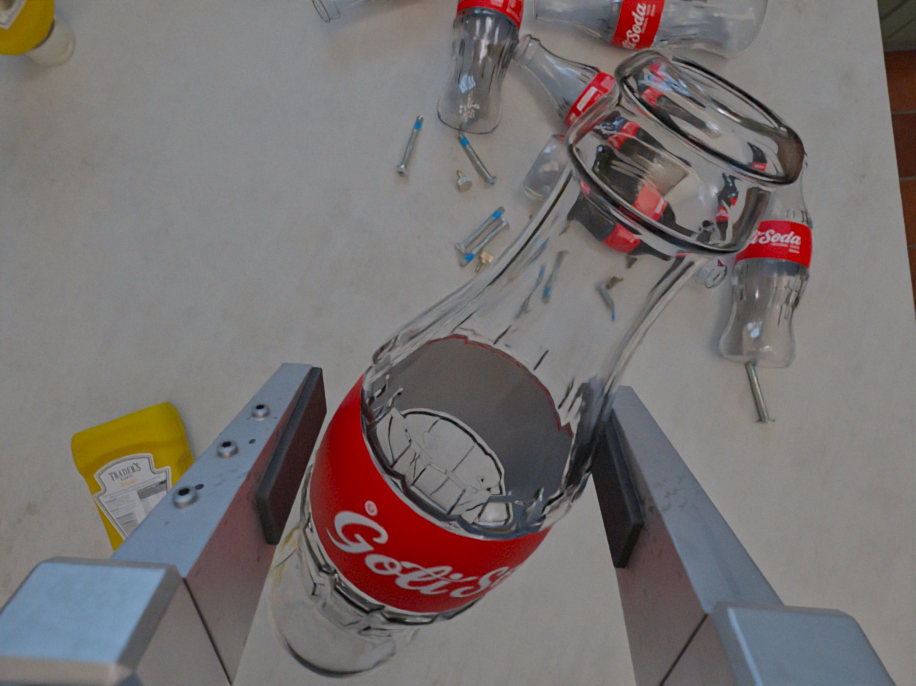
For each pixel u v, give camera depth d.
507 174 0.422
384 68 0.425
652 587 0.071
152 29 0.422
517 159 0.423
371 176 0.420
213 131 0.419
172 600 0.052
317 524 0.101
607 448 0.089
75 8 0.422
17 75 0.418
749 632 0.051
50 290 0.409
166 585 0.052
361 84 0.424
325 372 0.410
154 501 0.358
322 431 0.407
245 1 0.425
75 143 0.416
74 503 0.400
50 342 0.407
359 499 0.086
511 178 0.422
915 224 1.170
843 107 0.432
